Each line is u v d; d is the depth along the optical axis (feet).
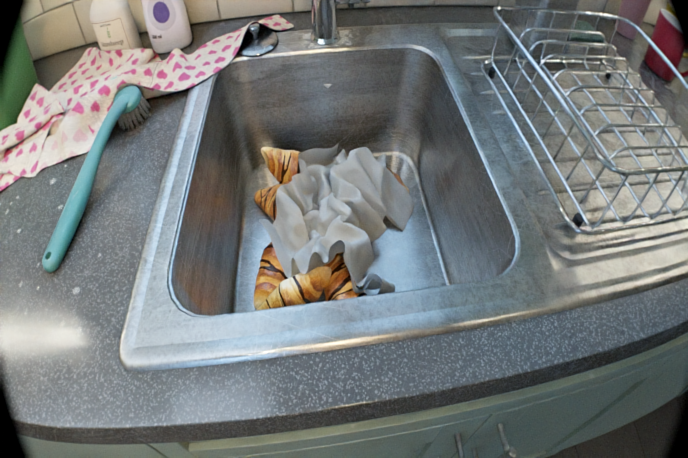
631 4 2.020
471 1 2.234
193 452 1.249
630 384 1.681
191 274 1.252
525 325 0.991
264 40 1.883
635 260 1.104
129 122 1.541
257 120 2.059
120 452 1.196
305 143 2.201
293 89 1.976
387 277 1.788
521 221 1.201
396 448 1.573
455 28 2.036
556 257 1.116
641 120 1.618
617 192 1.007
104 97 1.525
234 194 1.904
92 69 1.833
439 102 1.820
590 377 1.376
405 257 1.858
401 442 1.506
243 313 1.006
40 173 1.362
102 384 0.882
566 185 1.262
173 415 0.849
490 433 1.695
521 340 0.966
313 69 1.921
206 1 2.026
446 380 0.908
